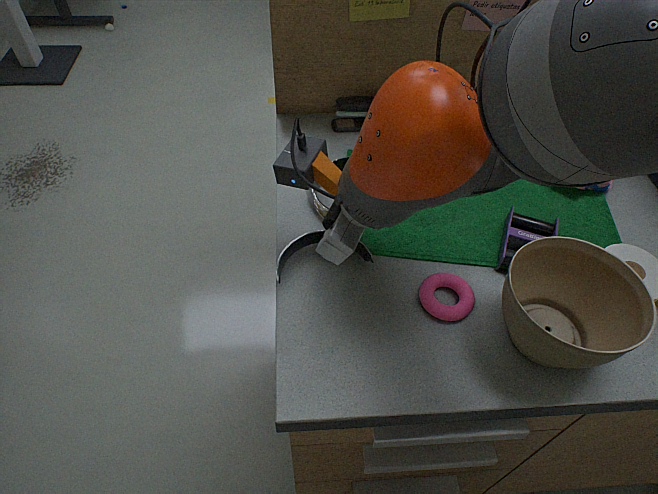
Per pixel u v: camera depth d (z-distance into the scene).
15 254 1.597
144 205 1.761
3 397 1.282
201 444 1.218
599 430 0.723
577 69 0.264
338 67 0.846
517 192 0.779
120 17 2.723
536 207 0.758
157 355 1.374
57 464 1.177
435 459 0.690
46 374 1.327
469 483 0.952
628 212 0.763
